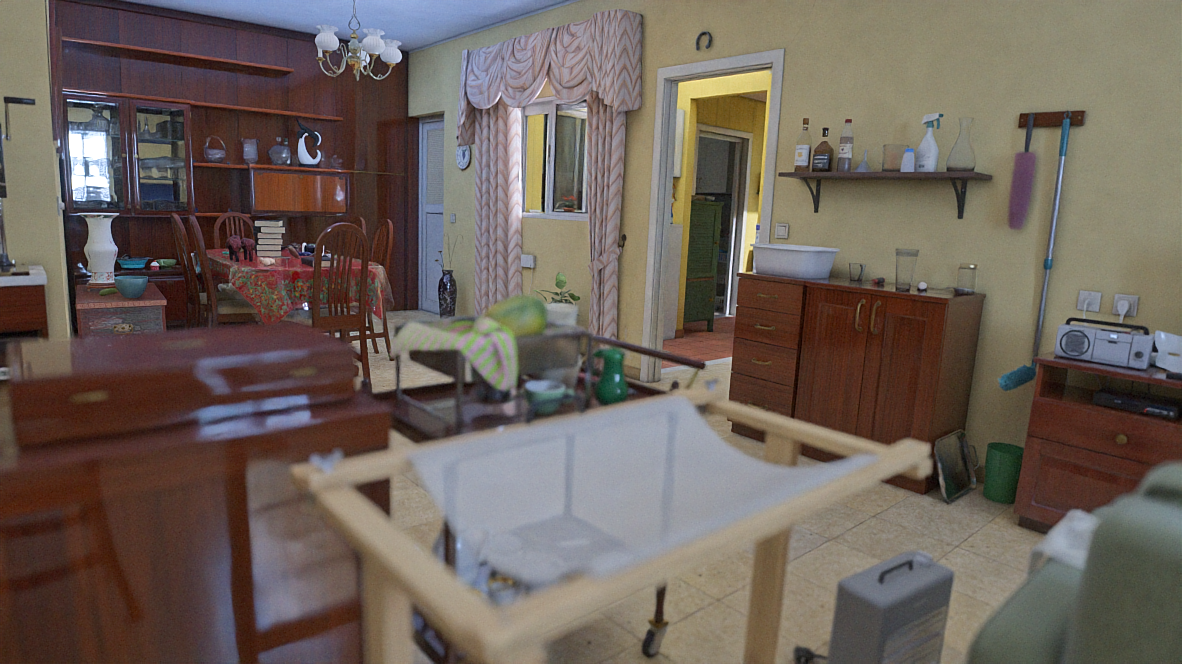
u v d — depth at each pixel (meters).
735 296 8.160
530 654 0.601
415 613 1.566
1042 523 2.635
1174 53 2.483
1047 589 1.078
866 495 2.963
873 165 3.432
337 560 1.151
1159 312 2.596
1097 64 2.675
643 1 4.509
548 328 1.658
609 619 1.980
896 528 2.649
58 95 3.461
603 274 4.865
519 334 1.463
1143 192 2.602
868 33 3.386
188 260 4.471
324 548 1.132
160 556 0.966
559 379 1.758
